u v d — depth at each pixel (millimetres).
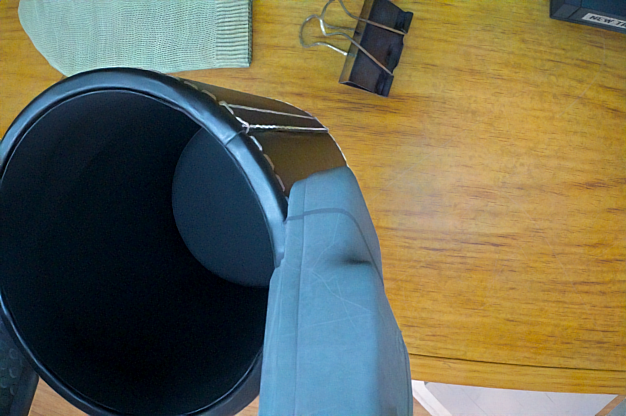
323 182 85
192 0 283
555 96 261
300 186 88
